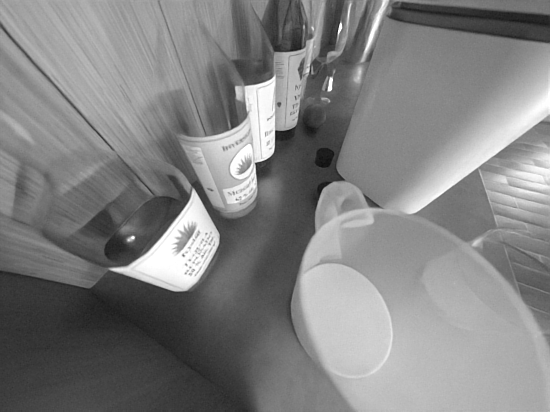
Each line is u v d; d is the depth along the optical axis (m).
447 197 0.288
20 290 0.137
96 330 0.143
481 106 0.144
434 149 0.184
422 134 0.186
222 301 0.206
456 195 0.290
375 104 0.211
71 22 0.136
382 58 0.186
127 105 0.187
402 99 0.186
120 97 0.179
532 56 0.116
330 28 0.783
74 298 0.174
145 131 0.213
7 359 0.081
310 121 0.382
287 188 0.309
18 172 0.137
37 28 0.123
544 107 0.132
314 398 0.159
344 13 0.617
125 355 0.133
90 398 0.086
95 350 0.120
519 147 1.767
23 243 0.153
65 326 0.126
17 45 0.121
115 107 0.179
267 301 0.205
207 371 0.171
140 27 0.175
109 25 0.155
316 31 0.634
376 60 0.194
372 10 0.566
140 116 0.202
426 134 0.183
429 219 0.265
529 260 1.110
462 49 0.138
